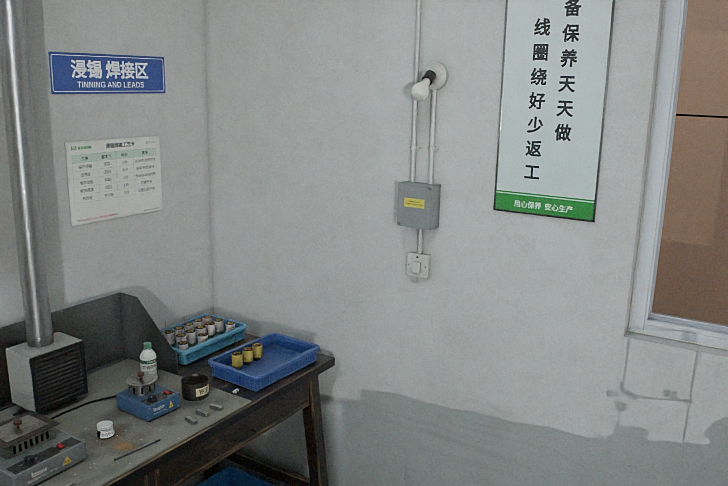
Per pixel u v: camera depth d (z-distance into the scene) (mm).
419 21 2224
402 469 2637
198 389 2219
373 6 2322
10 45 1872
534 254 2182
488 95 2163
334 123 2500
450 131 2258
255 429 2329
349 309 2627
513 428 2342
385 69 2344
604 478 2195
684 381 2001
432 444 2538
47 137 2225
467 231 2295
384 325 2553
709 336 1996
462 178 2267
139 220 2608
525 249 2195
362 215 2511
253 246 2835
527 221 2174
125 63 2441
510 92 2115
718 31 3218
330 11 2418
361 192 2495
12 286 2193
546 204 2122
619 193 2002
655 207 2011
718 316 3465
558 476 2283
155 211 2670
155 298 2734
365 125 2431
